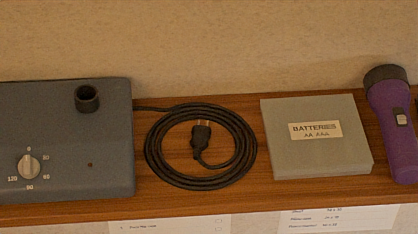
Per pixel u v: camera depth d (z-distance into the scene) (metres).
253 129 1.132
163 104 1.161
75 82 1.100
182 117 1.137
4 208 1.034
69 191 1.017
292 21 1.090
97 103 1.061
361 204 1.065
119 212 1.034
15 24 1.053
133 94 1.165
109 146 1.029
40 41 1.078
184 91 1.170
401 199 1.065
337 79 1.179
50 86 1.094
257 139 1.119
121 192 1.028
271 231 1.447
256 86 1.175
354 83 1.188
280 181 1.071
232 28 1.090
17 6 1.032
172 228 1.414
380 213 1.435
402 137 1.066
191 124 1.136
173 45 1.103
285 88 1.183
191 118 1.138
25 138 1.031
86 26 1.066
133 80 1.145
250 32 1.098
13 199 1.019
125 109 1.068
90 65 1.117
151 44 1.099
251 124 1.138
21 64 1.105
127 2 1.043
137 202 1.044
